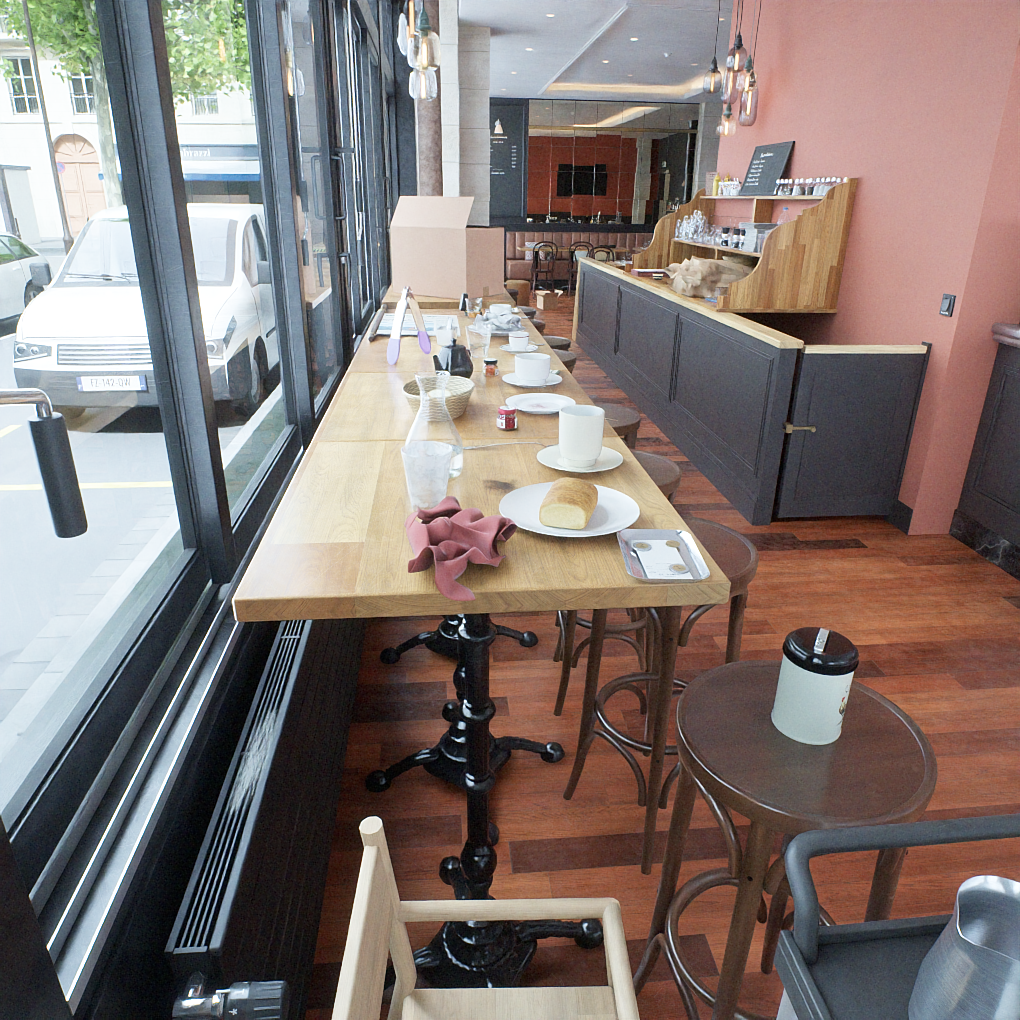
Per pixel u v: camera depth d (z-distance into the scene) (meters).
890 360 3.605
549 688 2.589
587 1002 1.000
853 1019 0.715
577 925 1.679
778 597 3.201
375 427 1.553
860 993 0.740
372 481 1.259
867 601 3.175
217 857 1.030
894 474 3.847
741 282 4.338
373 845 0.884
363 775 2.186
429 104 5.565
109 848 0.939
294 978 1.325
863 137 4.106
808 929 0.762
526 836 1.983
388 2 7.174
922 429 3.681
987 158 3.173
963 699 2.547
